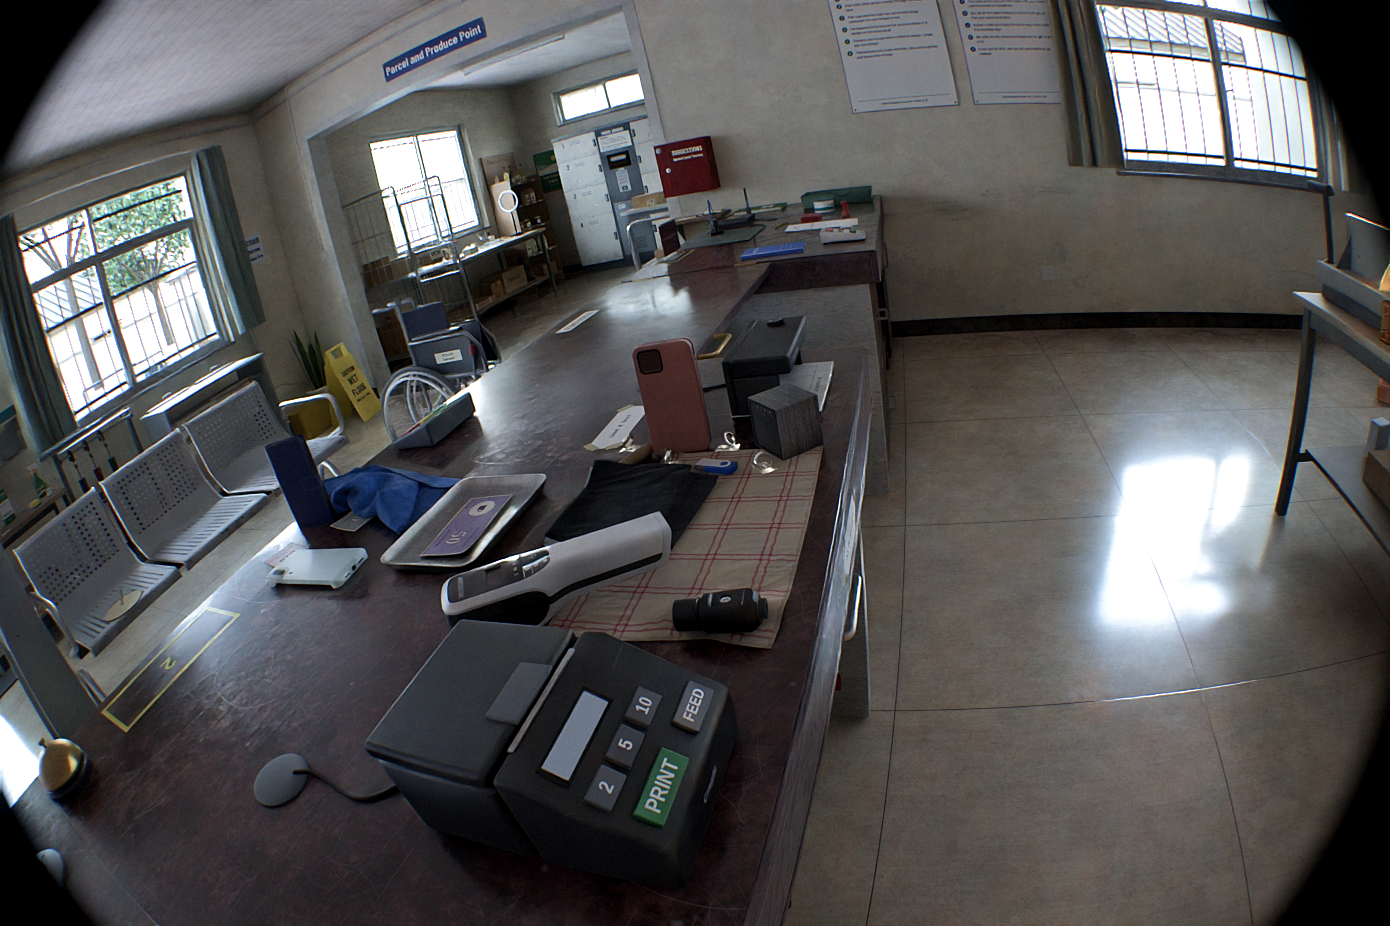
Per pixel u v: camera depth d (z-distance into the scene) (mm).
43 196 2434
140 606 1793
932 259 3543
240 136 4161
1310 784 804
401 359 6330
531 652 424
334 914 337
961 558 1904
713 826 381
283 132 4246
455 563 737
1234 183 2621
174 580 1958
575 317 1847
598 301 1991
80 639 1620
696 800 358
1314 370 2327
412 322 3024
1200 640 1308
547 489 871
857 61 3097
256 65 3237
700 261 2266
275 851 387
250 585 798
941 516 2123
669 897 338
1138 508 1863
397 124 6046
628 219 6445
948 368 3247
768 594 582
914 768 1296
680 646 547
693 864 348
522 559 610
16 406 2522
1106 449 2228
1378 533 1010
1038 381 2895
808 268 2009
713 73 3362
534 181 8256
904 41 2957
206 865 368
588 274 8614
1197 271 2980
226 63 2908
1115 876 888
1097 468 2133
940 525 2080
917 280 3630
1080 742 1205
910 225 3488
